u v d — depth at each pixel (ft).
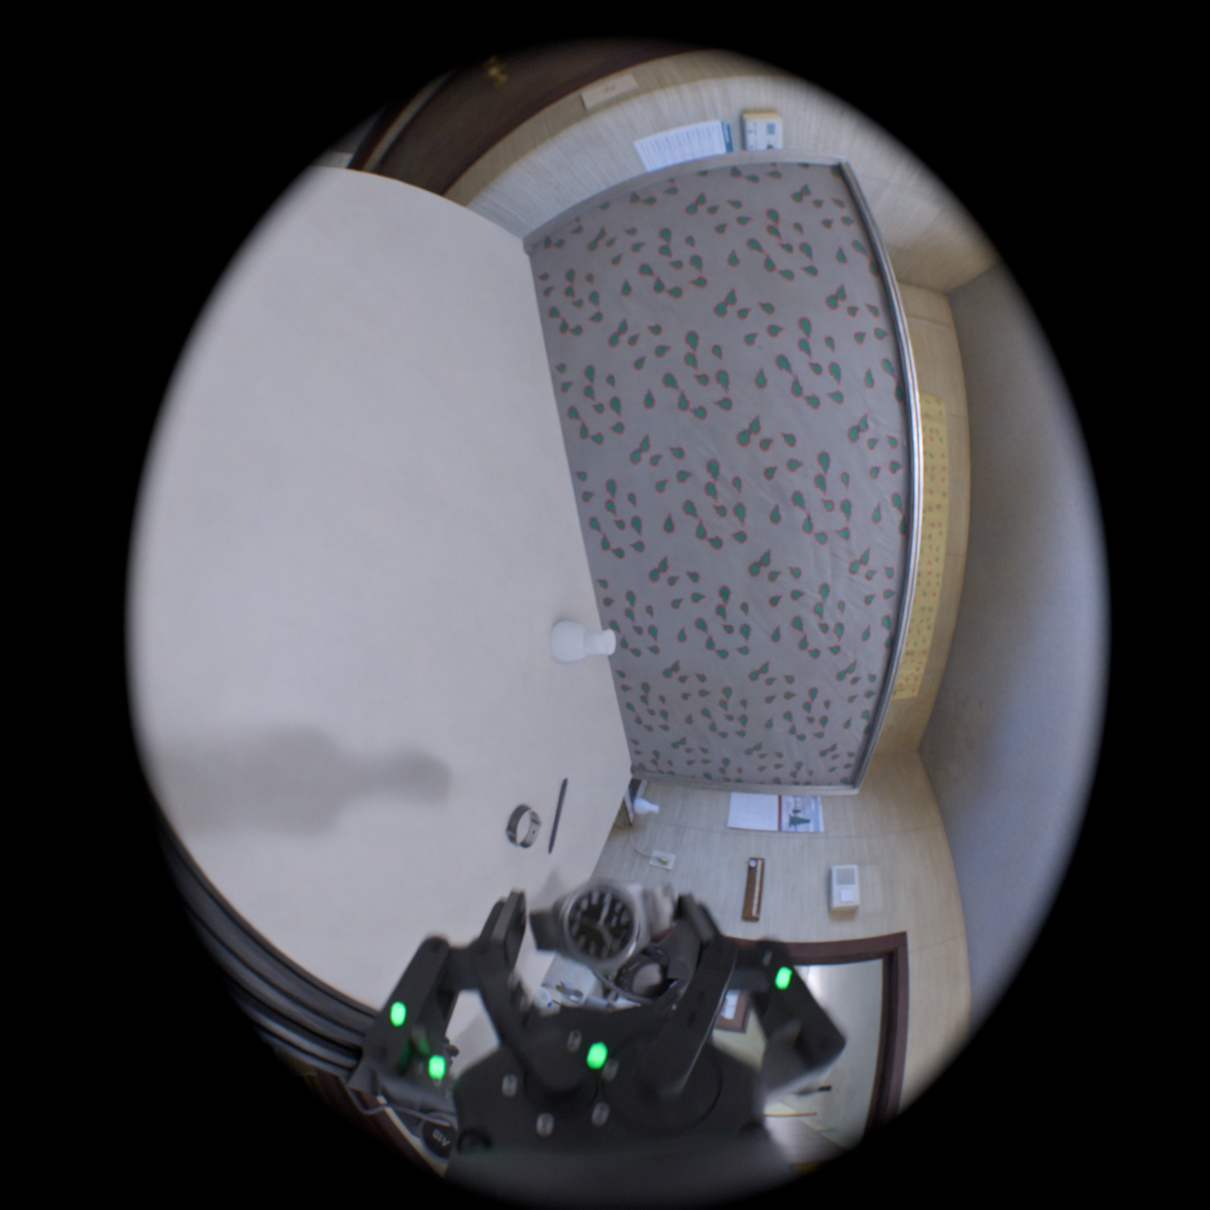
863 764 1.829
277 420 0.369
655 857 3.895
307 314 0.321
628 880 3.672
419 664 0.991
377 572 0.819
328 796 0.580
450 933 0.906
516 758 1.482
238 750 0.303
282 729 0.464
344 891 0.534
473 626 1.255
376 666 0.816
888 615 1.426
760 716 2.146
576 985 6.303
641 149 0.694
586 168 0.841
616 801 2.638
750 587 1.800
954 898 1.272
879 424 1.045
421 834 0.905
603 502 1.968
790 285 0.924
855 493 1.280
